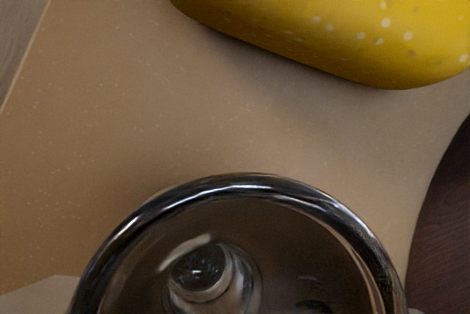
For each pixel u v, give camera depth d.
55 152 0.147
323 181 0.158
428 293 0.155
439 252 0.154
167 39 0.151
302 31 0.120
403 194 0.162
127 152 0.150
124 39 0.149
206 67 0.153
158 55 0.151
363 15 0.115
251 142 0.155
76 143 0.148
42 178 0.147
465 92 0.164
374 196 0.161
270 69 0.155
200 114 0.153
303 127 0.157
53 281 0.102
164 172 0.152
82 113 0.148
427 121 0.163
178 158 0.152
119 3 0.149
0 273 0.146
